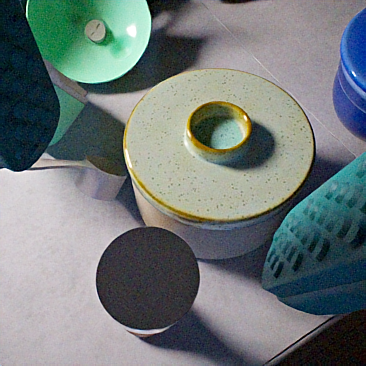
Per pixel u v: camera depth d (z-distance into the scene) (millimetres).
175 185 267
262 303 305
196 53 439
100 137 384
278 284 63
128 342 292
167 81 313
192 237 285
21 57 61
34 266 321
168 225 286
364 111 328
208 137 286
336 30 450
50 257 324
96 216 342
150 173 272
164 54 438
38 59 65
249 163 275
